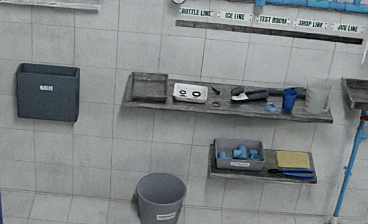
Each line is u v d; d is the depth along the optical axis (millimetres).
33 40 3306
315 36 3277
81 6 3107
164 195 3764
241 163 3440
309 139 3611
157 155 3678
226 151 3586
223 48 3323
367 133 3587
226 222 3779
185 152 3665
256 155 3487
